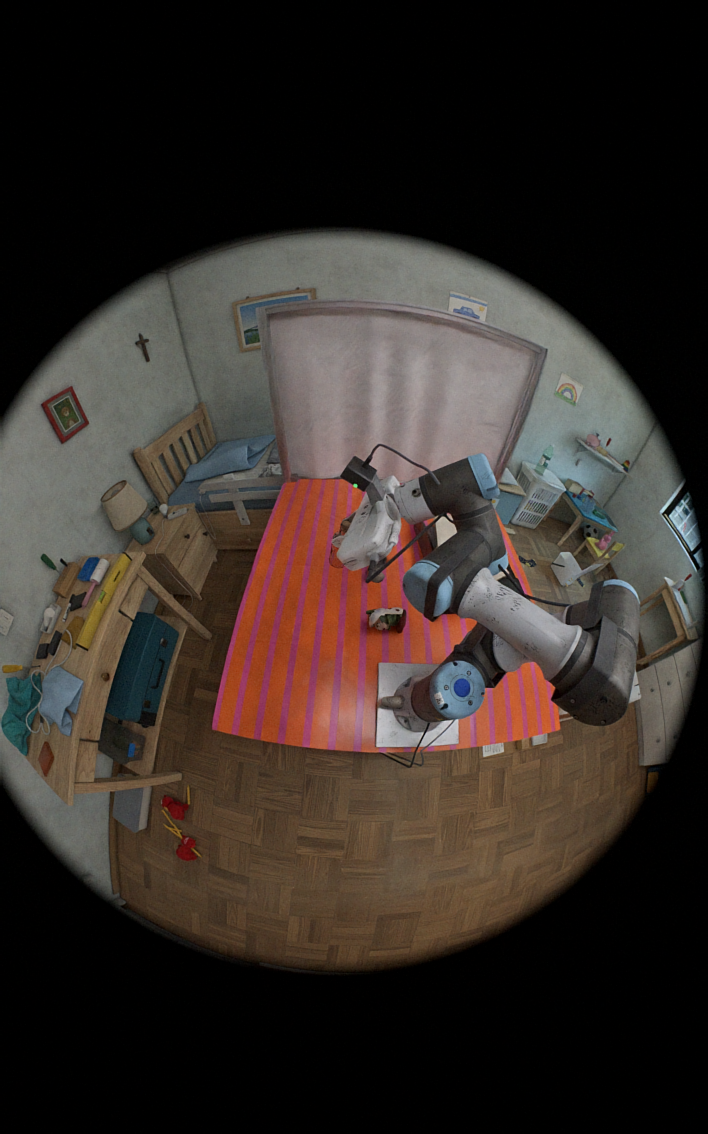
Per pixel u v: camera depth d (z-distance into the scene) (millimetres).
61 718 385
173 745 1071
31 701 403
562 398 927
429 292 621
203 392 1389
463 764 990
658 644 865
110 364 545
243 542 1678
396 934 433
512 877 523
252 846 798
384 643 573
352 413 701
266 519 1460
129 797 777
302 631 596
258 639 588
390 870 711
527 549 1747
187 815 859
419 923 465
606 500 1501
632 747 706
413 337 418
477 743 433
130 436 939
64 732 403
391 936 427
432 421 666
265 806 929
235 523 1502
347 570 687
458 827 802
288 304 334
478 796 880
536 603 1462
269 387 583
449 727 451
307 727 480
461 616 236
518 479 1719
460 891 559
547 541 1812
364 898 618
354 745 456
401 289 647
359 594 645
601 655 114
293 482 935
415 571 241
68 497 662
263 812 910
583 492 1578
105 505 810
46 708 372
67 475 617
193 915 454
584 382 693
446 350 430
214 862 717
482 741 433
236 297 709
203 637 1376
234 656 566
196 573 1428
